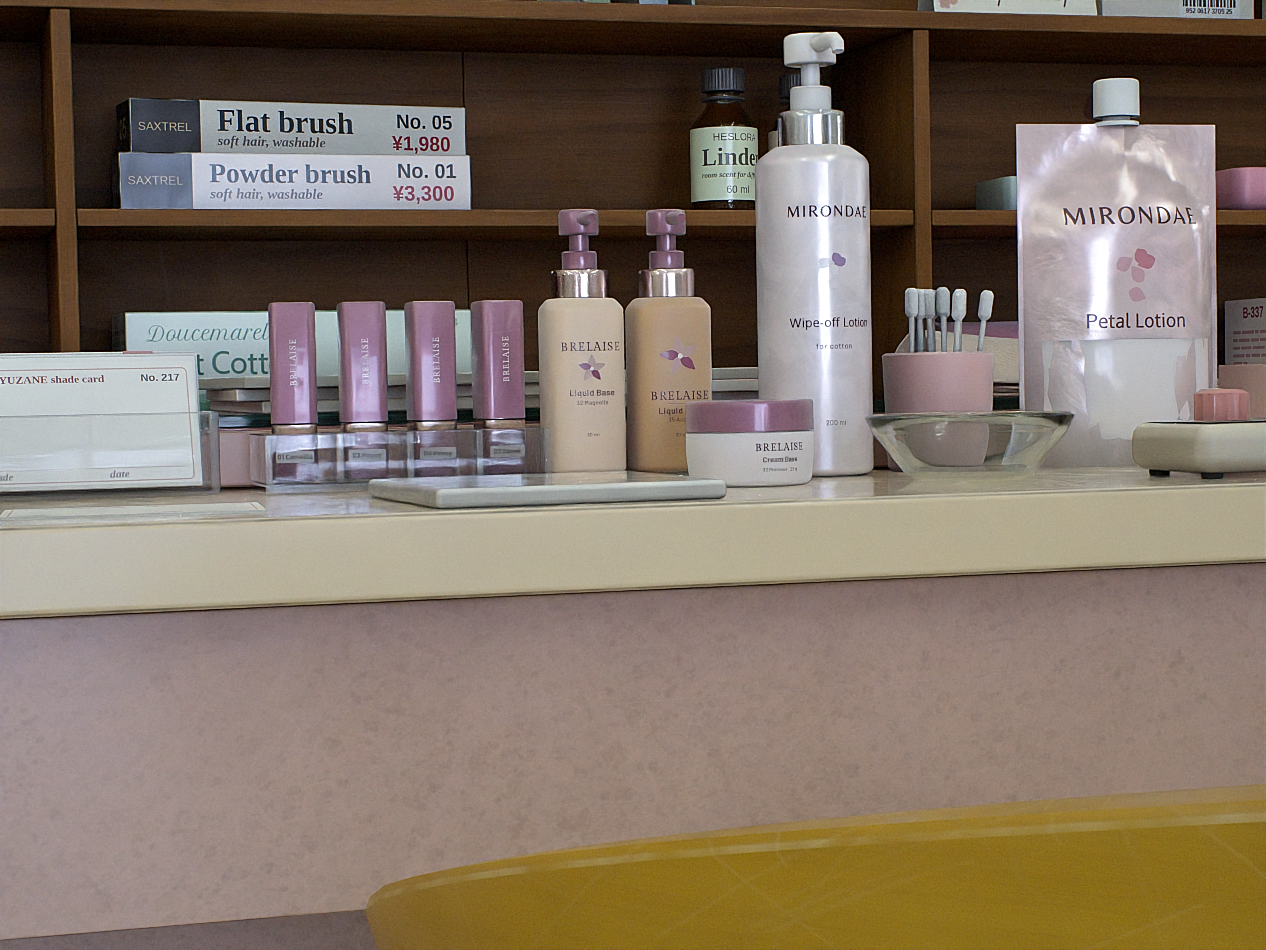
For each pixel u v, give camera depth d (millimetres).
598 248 1421
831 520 848
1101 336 1072
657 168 1429
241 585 790
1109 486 892
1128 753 912
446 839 838
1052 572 901
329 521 798
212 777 814
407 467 1036
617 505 828
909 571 857
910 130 1342
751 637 867
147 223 1222
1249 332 1471
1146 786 914
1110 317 1072
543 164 1409
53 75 1206
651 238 1410
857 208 1026
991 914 330
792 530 844
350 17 1254
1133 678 911
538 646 845
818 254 1020
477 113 1397
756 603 868
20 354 965
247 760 818
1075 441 1075
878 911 340
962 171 1485
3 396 954
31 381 960
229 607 791
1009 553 868
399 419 1041
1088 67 1506
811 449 956
